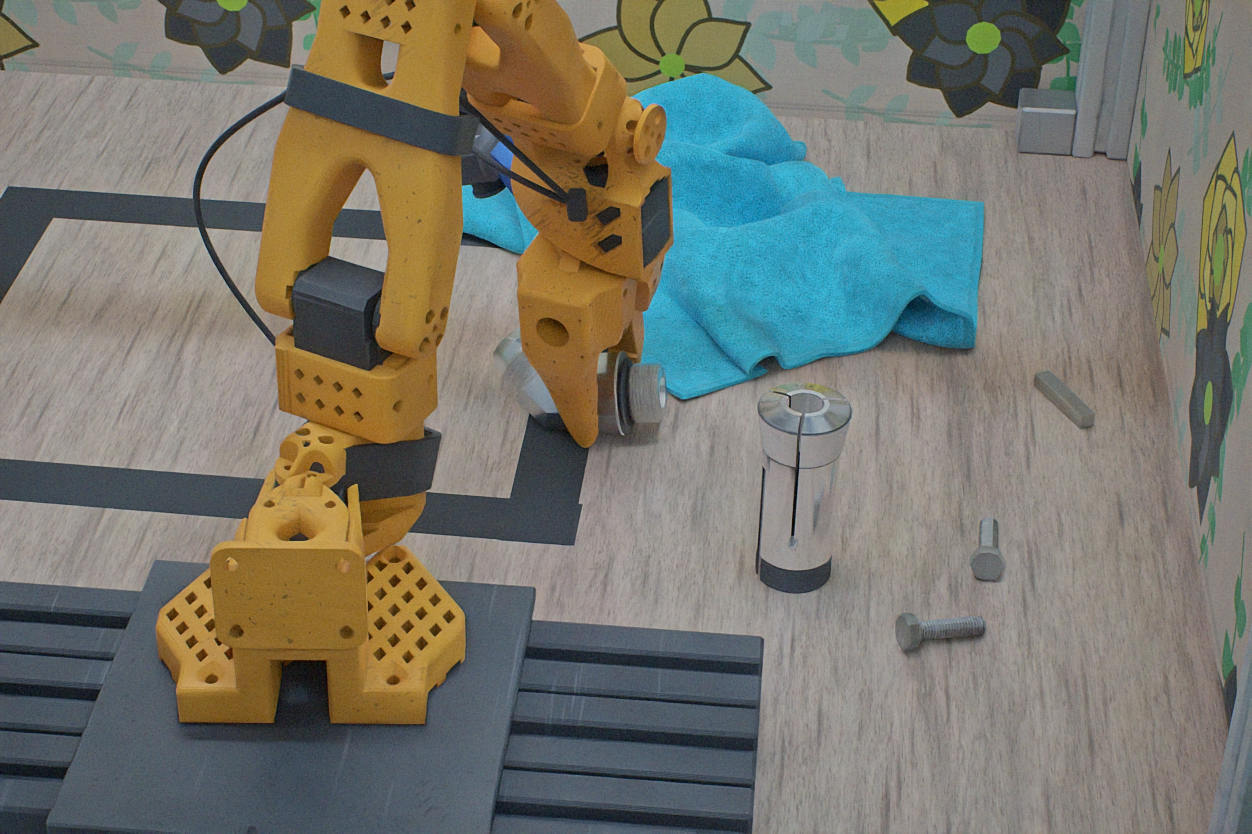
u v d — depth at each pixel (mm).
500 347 1084
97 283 1189
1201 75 1094
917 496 1054
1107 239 1246
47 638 897
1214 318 1020
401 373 851
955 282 1202
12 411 1094
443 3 809
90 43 1368
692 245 1165
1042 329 1171
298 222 848
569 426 1061
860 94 1343
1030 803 894
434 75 815
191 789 823
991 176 1301
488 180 1026
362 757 838
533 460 1070
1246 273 955
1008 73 1328
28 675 880
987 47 1320
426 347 843
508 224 1224
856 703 939
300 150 842
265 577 803
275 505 836
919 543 1026
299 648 820
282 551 797
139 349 1140
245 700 844
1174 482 1067
